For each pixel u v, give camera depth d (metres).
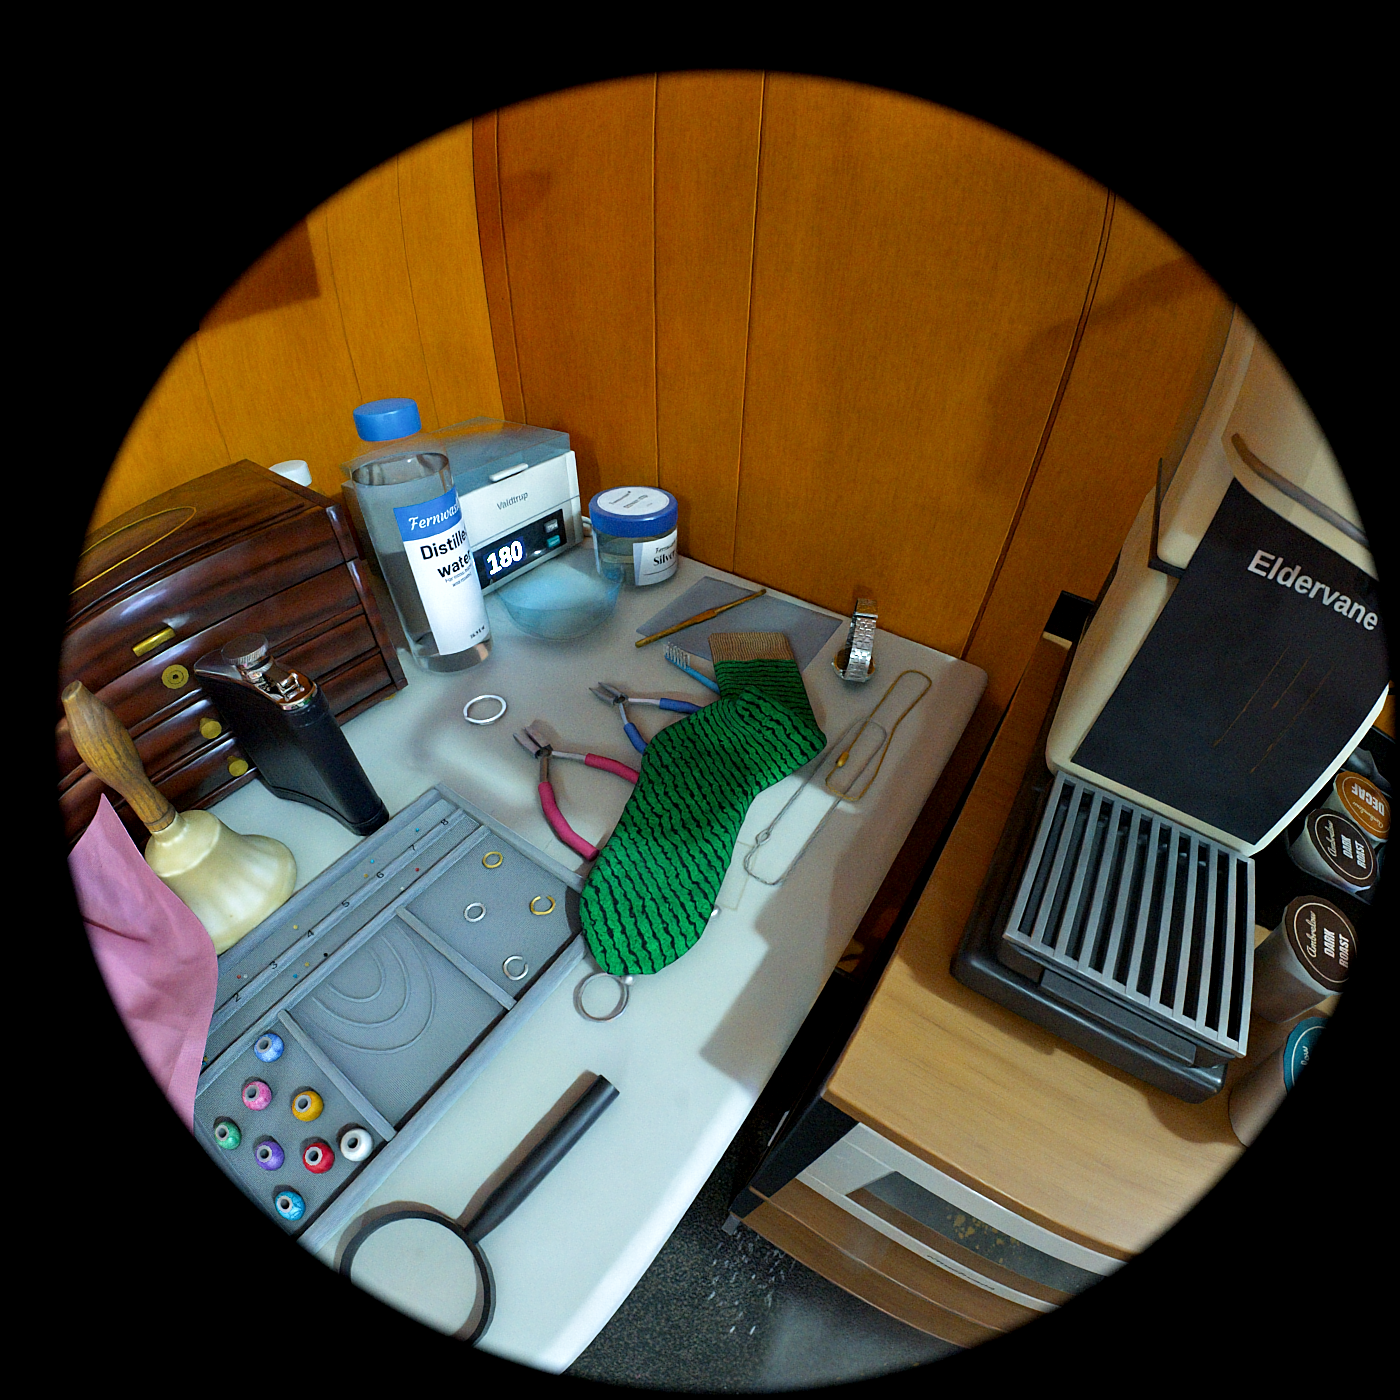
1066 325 0.337
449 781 0.378
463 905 0.309
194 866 0.261
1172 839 0.237
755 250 0.416
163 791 0.309
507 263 0.541
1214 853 0.232
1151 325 0.308
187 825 0.266
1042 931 0.205
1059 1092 0.204
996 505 0.431
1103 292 0.313
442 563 0.394
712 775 0.377
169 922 0.274
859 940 0.892
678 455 0.569
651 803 0.356
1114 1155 0.186
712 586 0.571
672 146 0.391
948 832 0.580
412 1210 0.209
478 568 0.513
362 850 0.322
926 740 0.428
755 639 0.495
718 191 0.399
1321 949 0.197
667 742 0.391
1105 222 0.286
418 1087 0.241
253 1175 0.201
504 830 0.338
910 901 0.585
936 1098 0.203
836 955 0.312
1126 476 0.368
